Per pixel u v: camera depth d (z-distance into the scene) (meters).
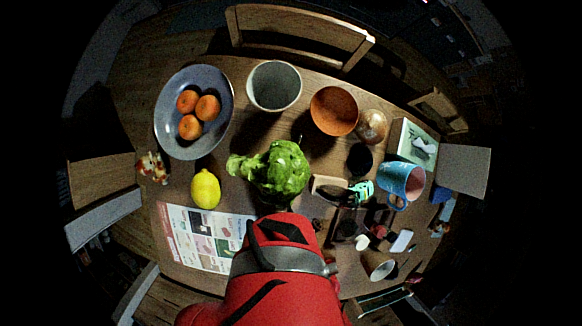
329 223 0.415
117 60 0.515
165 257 0.342
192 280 0.372
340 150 0.389
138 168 0.202
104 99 0.569
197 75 0.264
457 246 2.172
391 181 0.350
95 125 0.556
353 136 0.389
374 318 1.050
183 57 0.275
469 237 2.386
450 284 1.244
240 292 0.056
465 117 1.465
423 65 1.173
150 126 0.287
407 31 0.920
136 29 0.489
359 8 0.787
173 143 0.278
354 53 0.356
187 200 0.338
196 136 0.288
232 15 0.234
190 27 0.736
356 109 0.329
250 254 0.081
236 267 0.076
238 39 0.334
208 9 0.725
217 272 0.381
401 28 0.819
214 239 0.365
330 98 0.347
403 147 0.368
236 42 0.347
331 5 0.843
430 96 0.379
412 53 1.127
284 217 0.132
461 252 1.724
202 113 0.267
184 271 0.362
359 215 0.423
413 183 0.358
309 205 0.396
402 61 1.118
